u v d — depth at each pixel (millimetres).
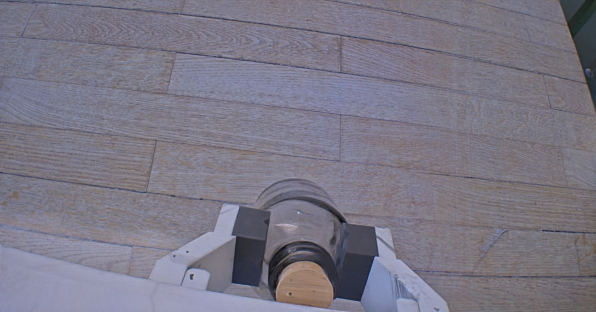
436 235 462
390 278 122
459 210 479
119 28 520
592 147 551
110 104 473
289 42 546
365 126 508
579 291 455
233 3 562
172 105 484
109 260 402
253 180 460
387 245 133
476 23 616
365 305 133
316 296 121
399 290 119
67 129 453
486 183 499
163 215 429
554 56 616
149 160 452
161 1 547
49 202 416
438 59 572
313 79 527
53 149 440
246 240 128
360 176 480
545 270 461
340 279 133
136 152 454
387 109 523
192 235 425
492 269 453
